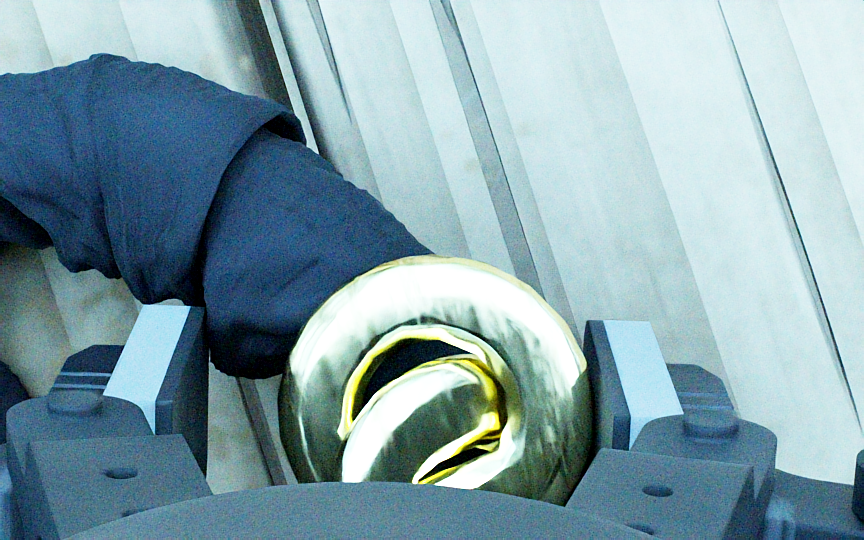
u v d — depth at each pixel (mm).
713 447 196
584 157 251
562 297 253
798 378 246
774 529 193
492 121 254
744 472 175
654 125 249
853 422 244
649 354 227
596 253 251
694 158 248
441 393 221
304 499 108
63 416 196
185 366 218
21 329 271
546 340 221
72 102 240
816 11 243
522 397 222
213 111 238
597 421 223
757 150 246
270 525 105
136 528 108
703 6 247
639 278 250
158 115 238
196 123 237
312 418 224
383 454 218
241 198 237
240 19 270
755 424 203
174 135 237
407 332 223
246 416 264
